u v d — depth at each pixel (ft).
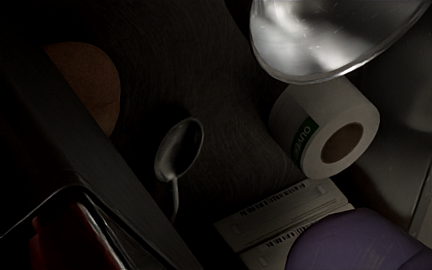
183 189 2.366
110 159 0.996
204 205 2.468
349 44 2.002
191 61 2.061
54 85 1.031
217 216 2.540
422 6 1.984
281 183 2.615
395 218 2.566
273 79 2.274
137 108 2.062
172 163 2.248
